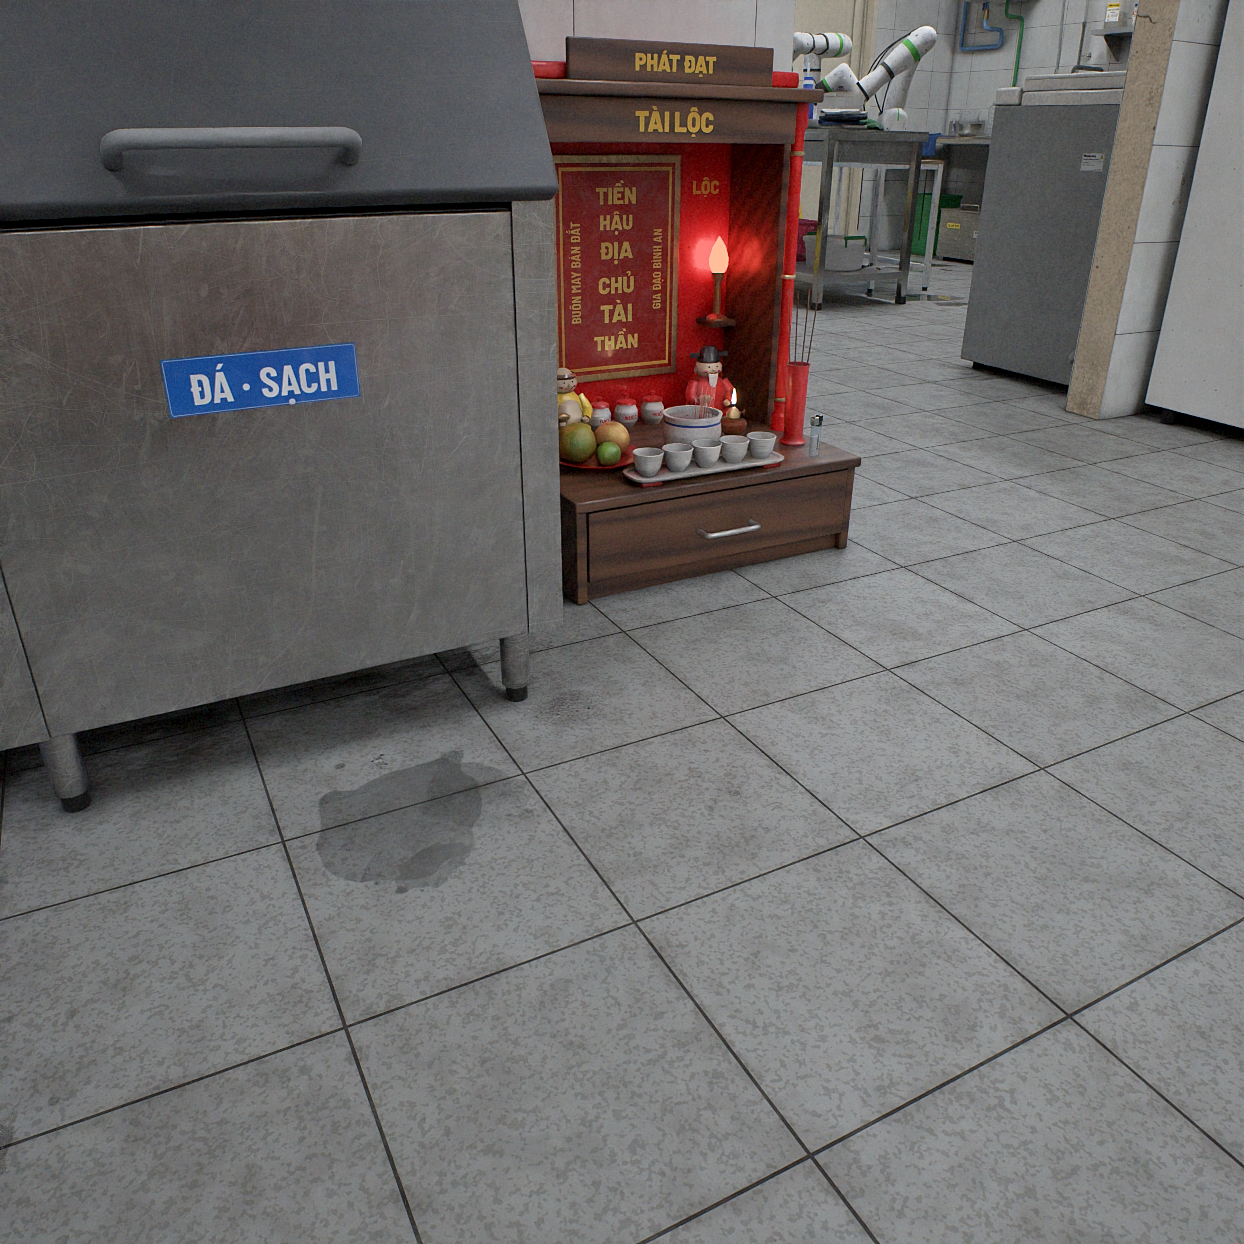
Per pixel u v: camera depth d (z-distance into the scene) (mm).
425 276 1076
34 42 865
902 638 1601
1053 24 6352
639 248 1956
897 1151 781
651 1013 909
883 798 1210
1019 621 1660
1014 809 1190
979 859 1106
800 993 931
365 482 1137
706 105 1677
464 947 983
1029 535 2026
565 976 950
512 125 1055
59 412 961
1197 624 1652
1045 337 3202
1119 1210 733
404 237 1050
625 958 971
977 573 1845
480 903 1040
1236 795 1213
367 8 997
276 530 1110
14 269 897
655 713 1389
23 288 906
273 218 985
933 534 2027
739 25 1914
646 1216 733
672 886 1066
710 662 1525
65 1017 895
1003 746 1315
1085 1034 884
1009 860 1105
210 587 1100
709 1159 776
